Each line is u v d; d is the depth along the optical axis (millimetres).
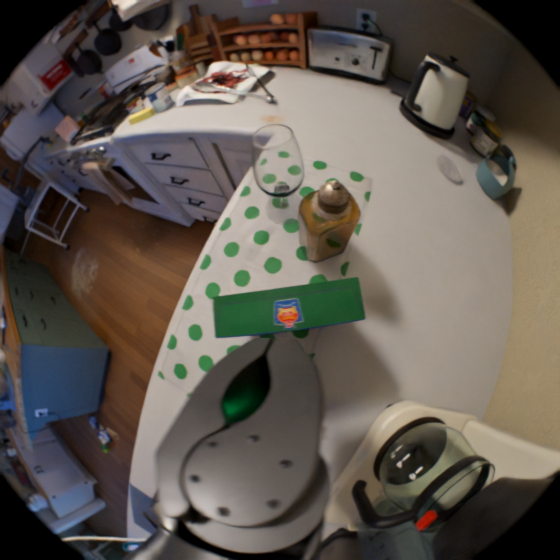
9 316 448
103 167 627
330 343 286
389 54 295
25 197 805
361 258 309
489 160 275
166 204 1063
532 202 195
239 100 443
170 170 737
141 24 263
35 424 416
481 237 292
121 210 1579
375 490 181
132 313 1315
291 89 444
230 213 350
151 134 486
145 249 1425
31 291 826
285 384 92
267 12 316
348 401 263
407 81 435
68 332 939
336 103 410
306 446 60
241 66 481
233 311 176
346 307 168
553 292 131
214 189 789
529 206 208
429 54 179
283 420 72
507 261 271
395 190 332
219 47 427
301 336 292
